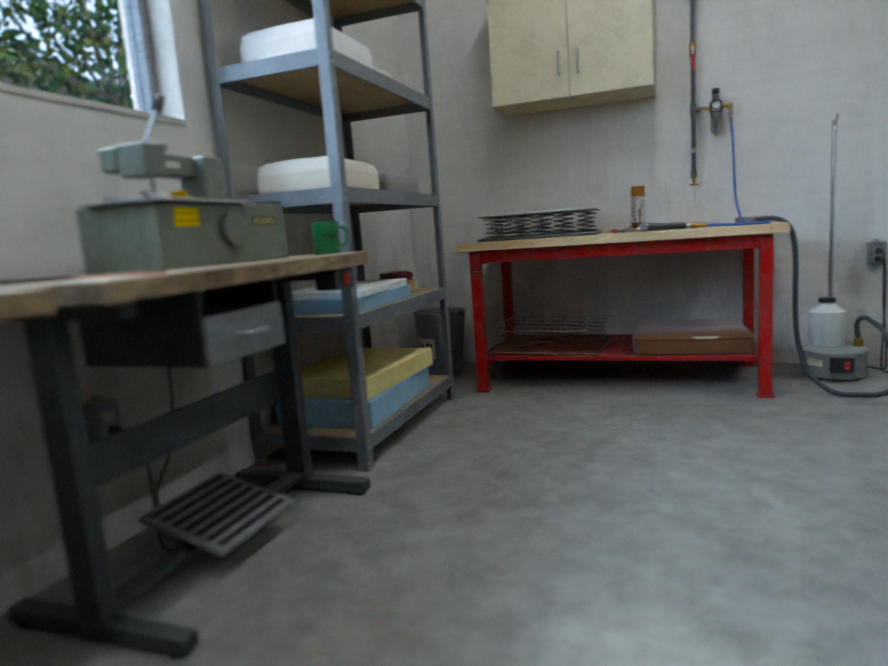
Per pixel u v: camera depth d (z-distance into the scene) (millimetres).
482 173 3562
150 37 1970
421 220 3734
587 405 2707
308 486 1985
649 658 1124
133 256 1339
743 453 2044
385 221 3382
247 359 2209
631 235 2646
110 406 1646
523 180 3491
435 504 1828
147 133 1410
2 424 1427
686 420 2414
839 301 3077
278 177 2116
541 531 1620
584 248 2780
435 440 2394
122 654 1243
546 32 3033
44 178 1532
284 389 1953
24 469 1473
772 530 1541
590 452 2152
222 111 2068
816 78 2949
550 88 3072
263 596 1413
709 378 3006
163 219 1319
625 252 2724
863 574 1331
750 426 2295
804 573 1350
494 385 3172
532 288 3580
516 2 3055
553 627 1230
